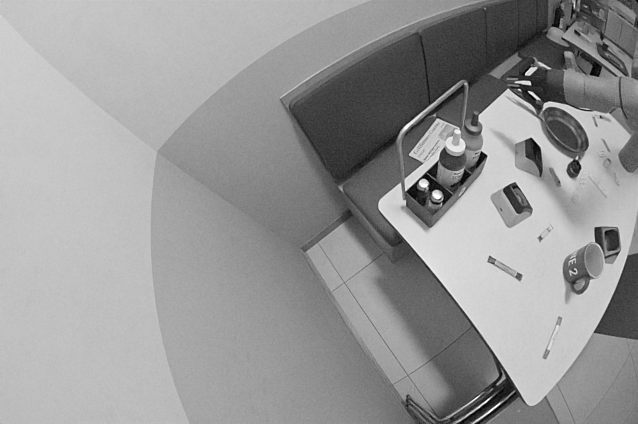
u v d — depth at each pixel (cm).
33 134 12.4
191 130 55.6
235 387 27.3
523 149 39.5
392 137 93.7
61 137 19.3
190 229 48.4
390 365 94.3
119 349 15.8
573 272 23.5
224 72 48.6
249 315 46.5
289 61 55.2
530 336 27.0
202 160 64.7
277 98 63.0
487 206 43.0
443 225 46.5
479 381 69.8
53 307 10.2
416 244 47.6
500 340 30.4
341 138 80.5
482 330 33.4
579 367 36.6
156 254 32.9
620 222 18.2
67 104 21.6
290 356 47.3
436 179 47.4
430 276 105.8
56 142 17.9
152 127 47.6
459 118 85.9
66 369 7.7
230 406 23.3
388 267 117.6
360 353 90.8
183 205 51.8
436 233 46.5
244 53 47.2
